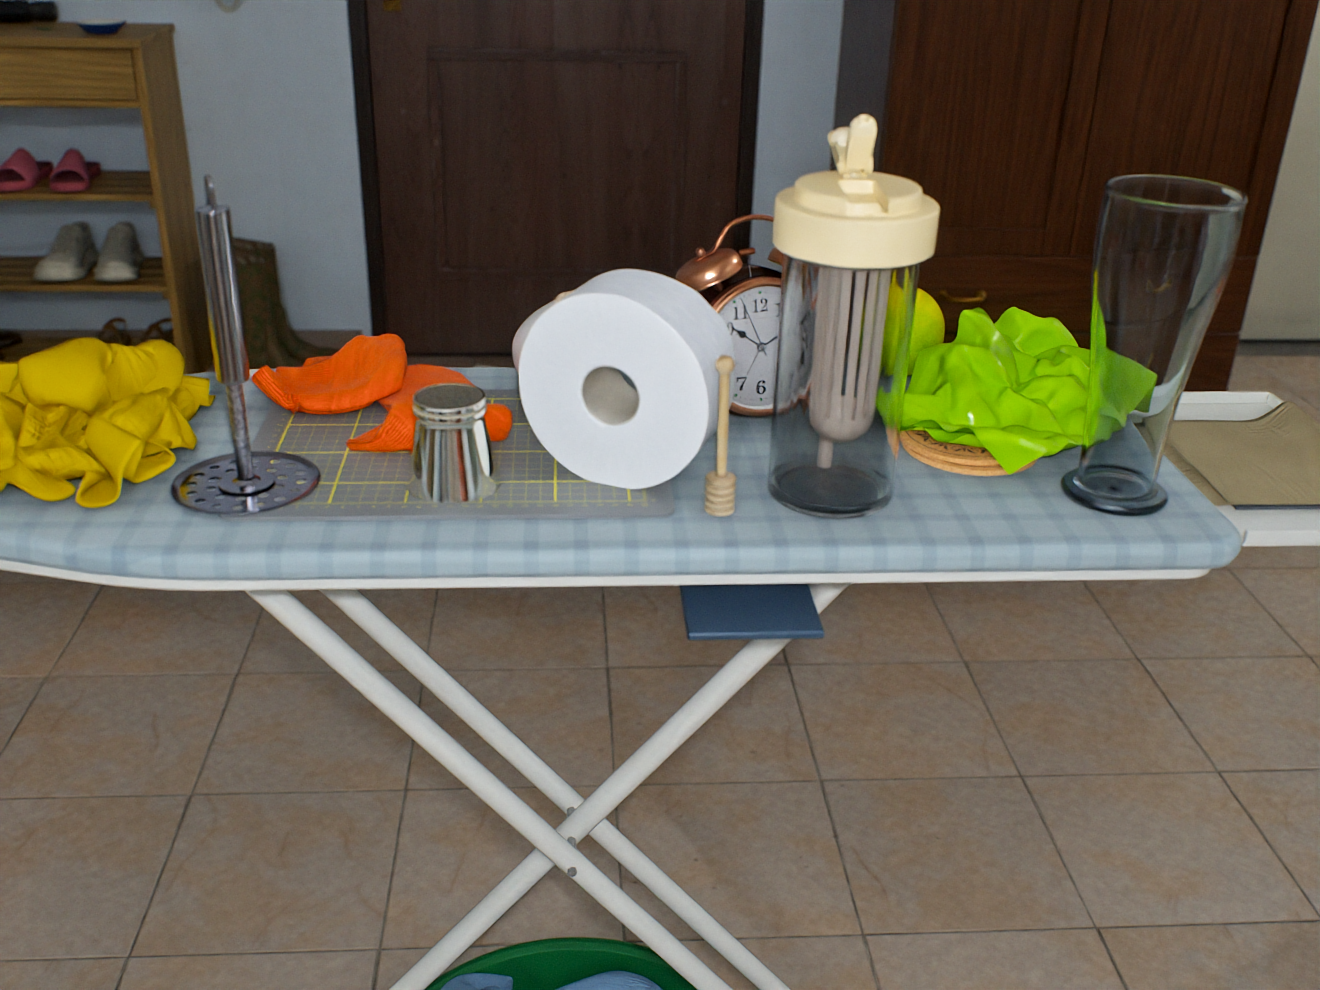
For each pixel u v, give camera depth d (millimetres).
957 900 1746
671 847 1825
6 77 2888
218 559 808
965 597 2456
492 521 853
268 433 963
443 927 1681
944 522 866
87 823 1841
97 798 1889
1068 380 1004
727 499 861
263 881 1747
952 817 1895
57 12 3057
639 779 1097
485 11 3152
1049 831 1875
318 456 929
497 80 3225
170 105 3101
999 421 985
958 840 1852
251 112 3223
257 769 1956
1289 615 2425
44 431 896
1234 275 2994
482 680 2177
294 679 2167
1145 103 2813
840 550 834
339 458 927
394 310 3471
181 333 3179
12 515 845
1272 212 3618
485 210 3367
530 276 3446
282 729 2045
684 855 1811
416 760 1984
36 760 1963
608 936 1674
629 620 2356
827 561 834
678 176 3353
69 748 1991
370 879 1755
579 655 2251
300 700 2115
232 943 1648
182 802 1886
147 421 877
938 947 1670
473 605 2390
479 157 3306
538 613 2370
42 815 1854
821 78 3273
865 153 805
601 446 887
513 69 3216
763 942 1671
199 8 3109
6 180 3047
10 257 3311
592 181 3351
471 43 3183
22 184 3031
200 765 1962
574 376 873
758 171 3367
